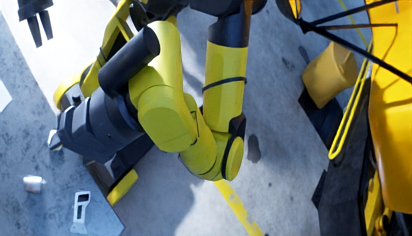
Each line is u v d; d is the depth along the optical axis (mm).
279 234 1863
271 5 2514
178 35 410
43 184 616
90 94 982
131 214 1501
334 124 2448
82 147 441
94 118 400
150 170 1620
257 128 2035
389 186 958
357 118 1579
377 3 859
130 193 1532
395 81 931
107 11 1786
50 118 666
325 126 2382
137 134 405
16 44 672
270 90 2196
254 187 1885
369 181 2466
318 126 2330
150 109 340
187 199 1665
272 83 2228
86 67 994
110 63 355
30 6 532
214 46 539
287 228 1905
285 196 1974
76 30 1655
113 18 879
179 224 1600
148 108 340
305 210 2017
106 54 966
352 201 1210
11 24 1472
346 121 1694
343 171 1387
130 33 927
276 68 2297
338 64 2058
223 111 567
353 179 1277
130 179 1367
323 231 1369
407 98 825
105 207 668
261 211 1855
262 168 1956
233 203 1784
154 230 1530
